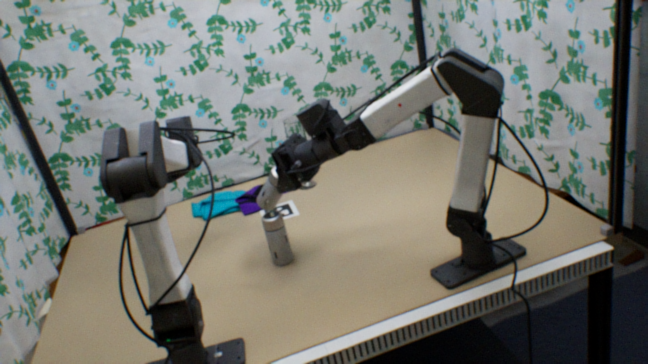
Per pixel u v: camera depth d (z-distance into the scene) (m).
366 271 1.142
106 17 1.442
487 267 1.053
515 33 1.260
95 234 1.582
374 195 1.455
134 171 0.850
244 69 1.610
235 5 1.536
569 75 1.143
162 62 1.536
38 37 1.427
